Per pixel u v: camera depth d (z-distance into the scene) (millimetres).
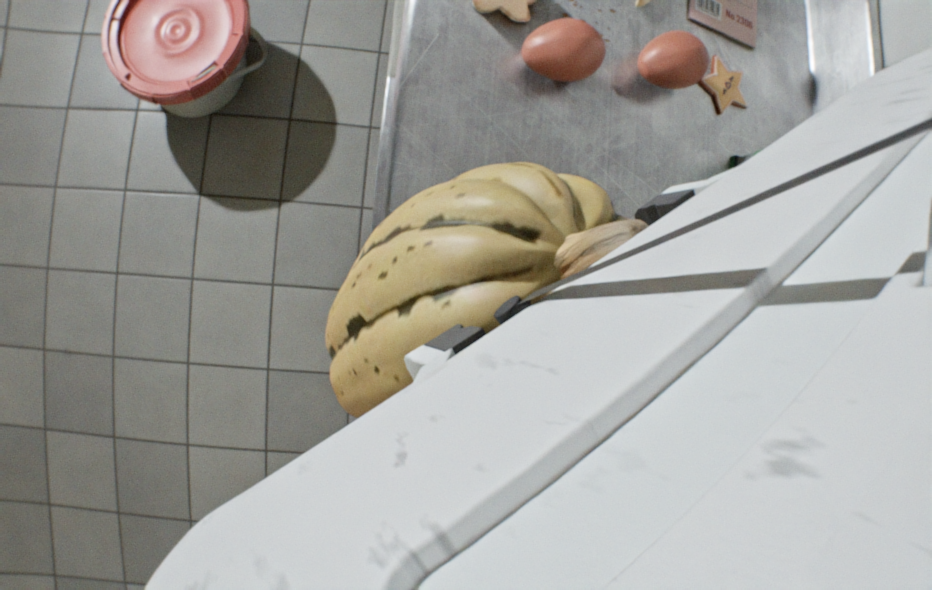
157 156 1237
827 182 72
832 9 582
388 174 503
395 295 151
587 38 478
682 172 574
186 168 1259
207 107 1211
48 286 1169
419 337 143
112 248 1215
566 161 539
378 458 60
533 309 82
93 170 1192
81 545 1196
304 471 66
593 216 145
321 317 1360
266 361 1327
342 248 1368
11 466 1145
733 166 582
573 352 63
